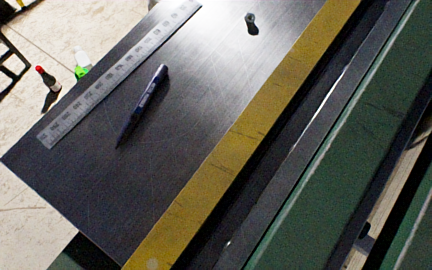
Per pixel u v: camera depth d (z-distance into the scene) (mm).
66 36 1658
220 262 272
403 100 290
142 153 405
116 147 400
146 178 393
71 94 438
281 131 415
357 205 255
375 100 290
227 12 491
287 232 247
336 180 263
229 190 346
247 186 388
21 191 1351
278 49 464
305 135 316
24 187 1357
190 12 488
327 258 240
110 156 404
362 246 441
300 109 427
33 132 417
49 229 1291
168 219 296
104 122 422
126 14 1710
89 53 1616
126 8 1726
